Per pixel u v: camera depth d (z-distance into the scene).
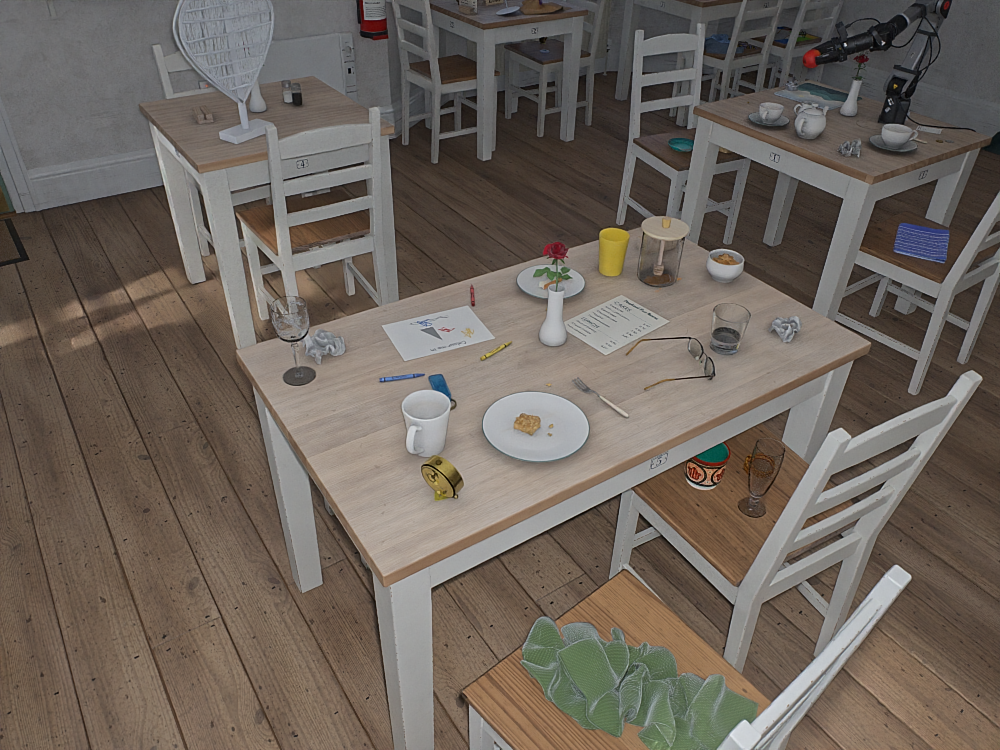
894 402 2.770
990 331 3.148
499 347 1.660
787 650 1.946
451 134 4.403
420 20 4.733
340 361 1.620
